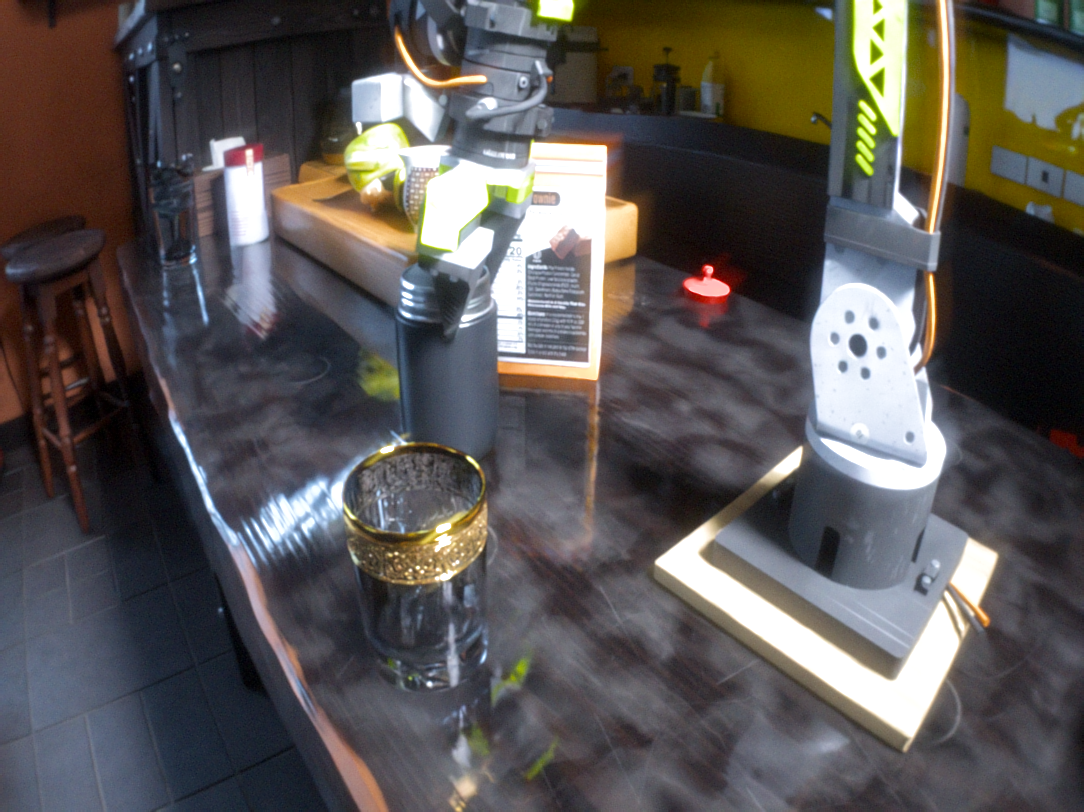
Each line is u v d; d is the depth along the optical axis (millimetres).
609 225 938
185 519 1751
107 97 1954
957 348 726
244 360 704
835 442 364
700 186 1011
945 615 360
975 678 330
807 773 298
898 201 351
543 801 297
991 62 1485
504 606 410
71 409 2164
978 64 1522
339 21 1386
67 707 1149
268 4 1269
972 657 344
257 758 1142
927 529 408
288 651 371
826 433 373
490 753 320
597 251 618
